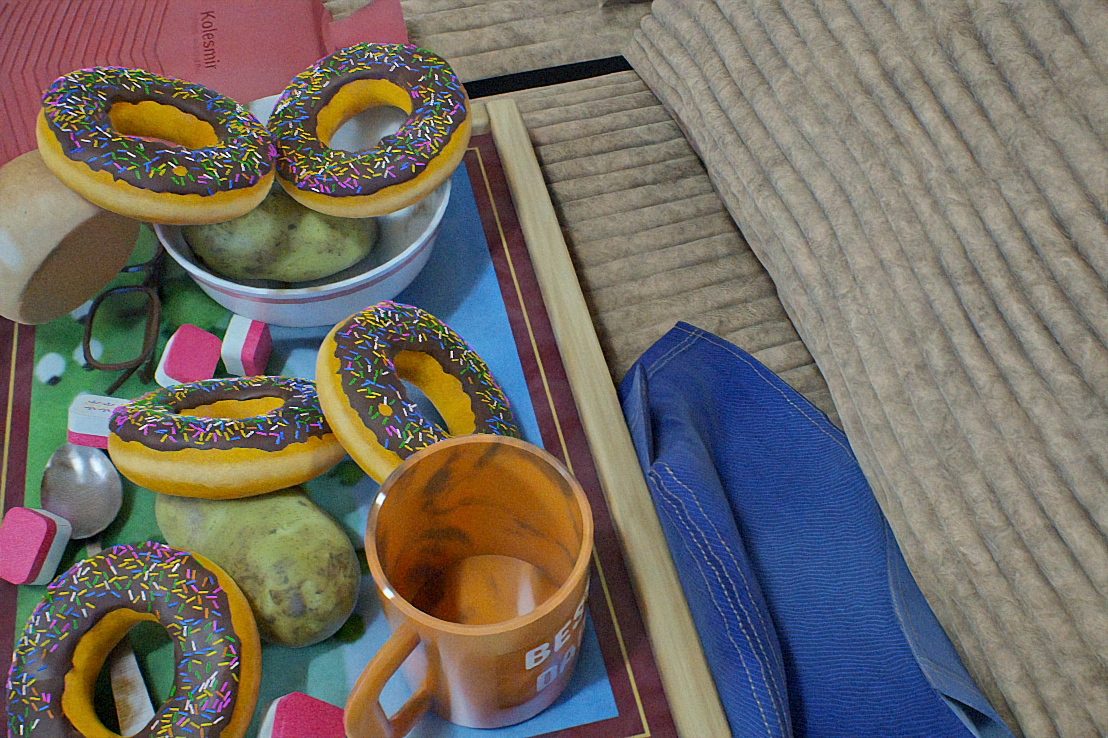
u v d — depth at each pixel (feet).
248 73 2.322
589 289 2.136
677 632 1.507
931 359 1.433
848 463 1.792
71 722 1.356
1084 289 1.317
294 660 1.512
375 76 1.811
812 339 1.675
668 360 1.976
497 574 1.570
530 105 2.408
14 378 1.810
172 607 1.361
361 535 1.634
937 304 1.435
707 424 1.890
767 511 1.816
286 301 1.659
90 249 1.701
